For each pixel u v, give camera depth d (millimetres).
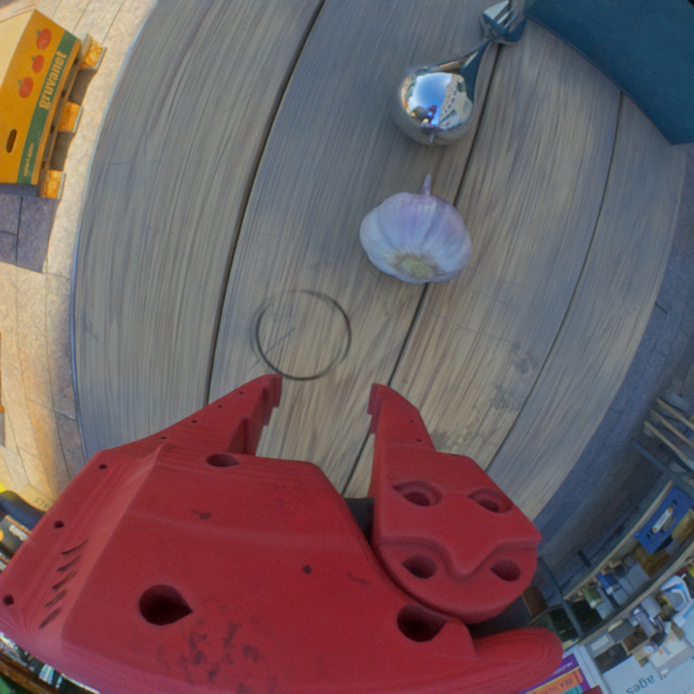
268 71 137
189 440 56
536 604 1658
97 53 532
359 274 186
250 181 163
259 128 150
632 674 916
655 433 1159
